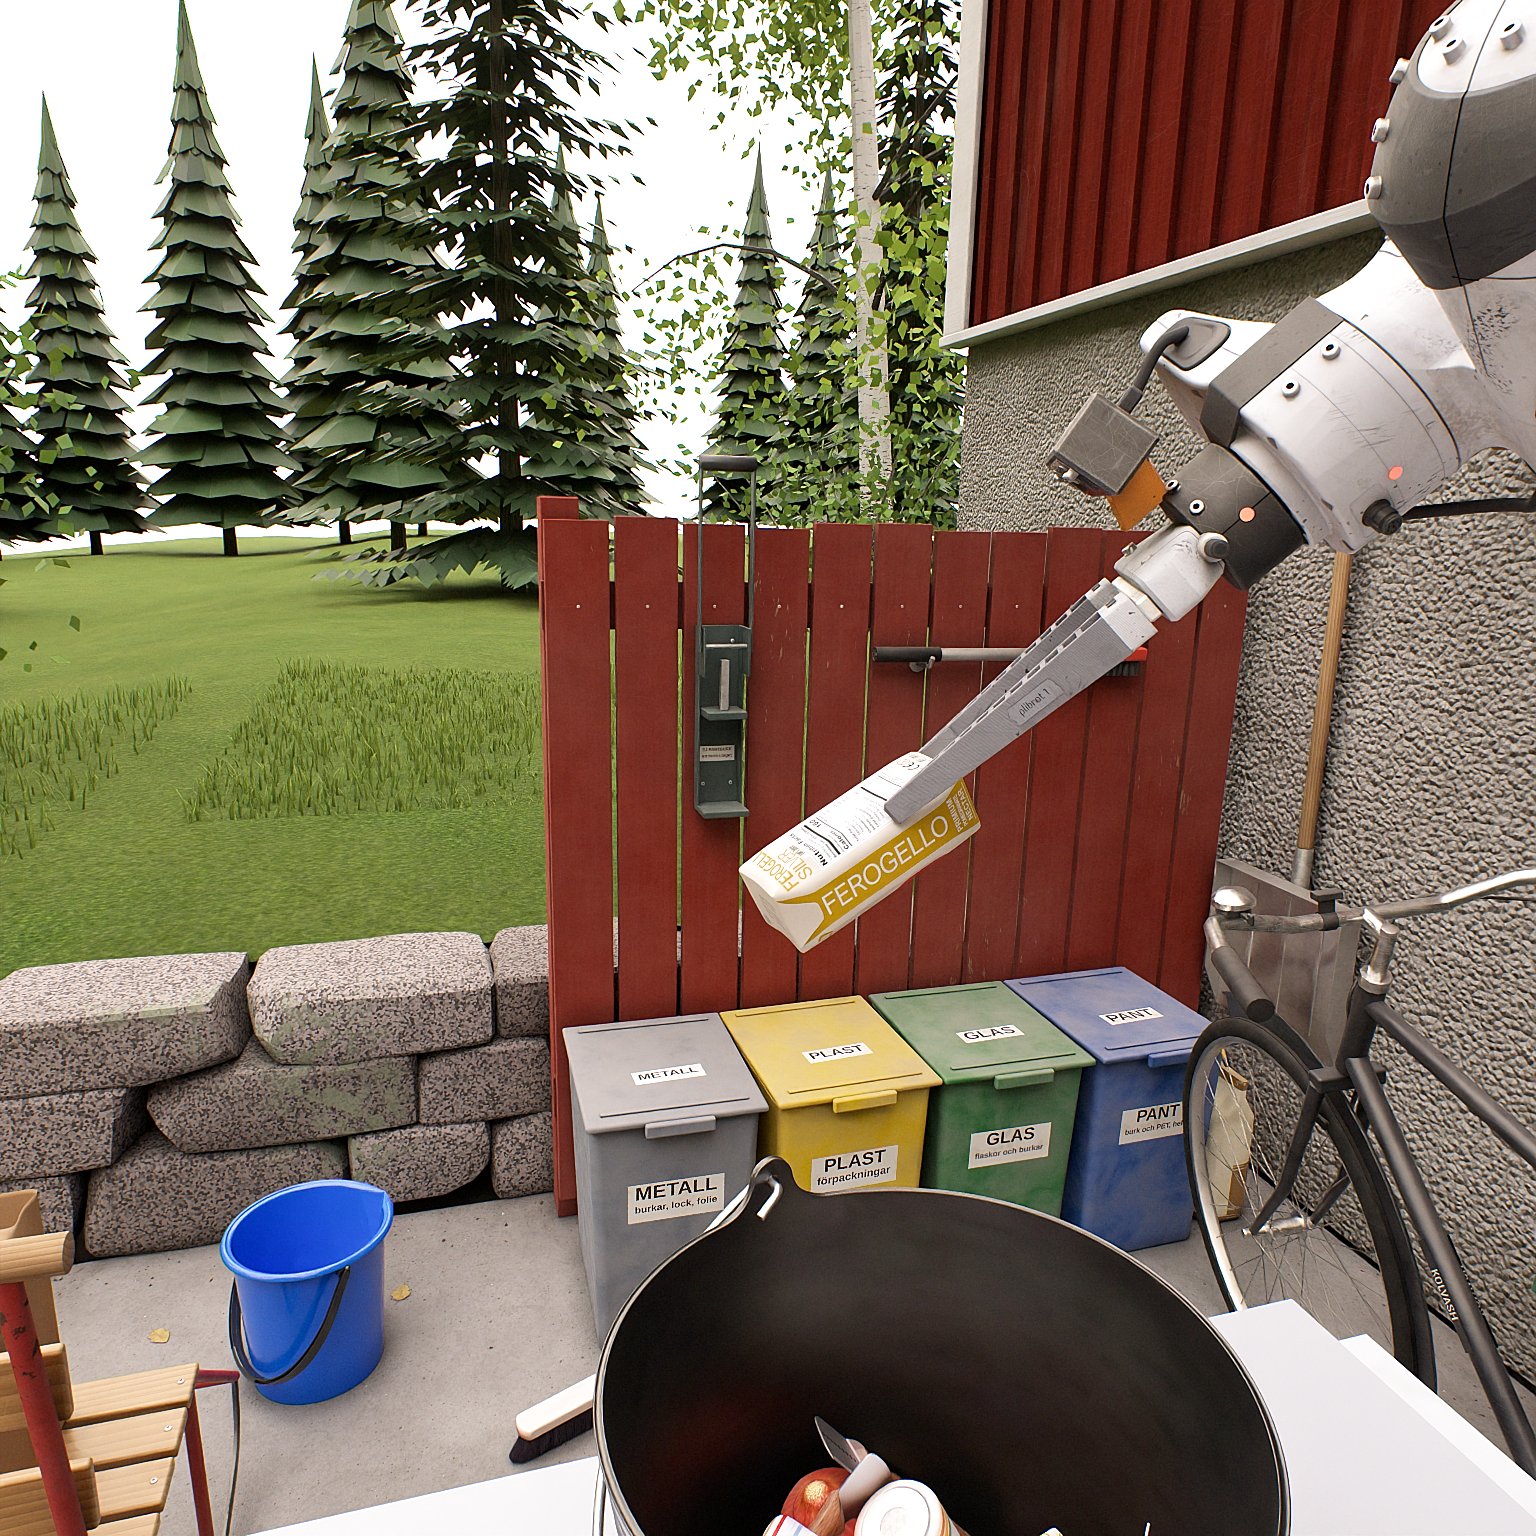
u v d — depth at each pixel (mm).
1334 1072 1561
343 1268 1801
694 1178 1930
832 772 2258
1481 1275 2046
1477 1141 2042
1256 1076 2592
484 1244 2269
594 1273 1964
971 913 2435
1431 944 2118
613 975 2220
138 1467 1255
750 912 2277
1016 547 2263
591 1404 1803
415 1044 2269
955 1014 2283
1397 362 399
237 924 2615
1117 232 2901
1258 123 2376
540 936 2514
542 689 2136
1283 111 2336
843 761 2260
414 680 6149
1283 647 2448
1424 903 1460
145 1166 2182
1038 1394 686
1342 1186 1707
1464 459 420
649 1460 605
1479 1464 791
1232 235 2498
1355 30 2151
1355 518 420
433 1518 726
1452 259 315
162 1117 2171
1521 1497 765
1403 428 403
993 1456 704
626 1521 470
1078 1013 2302
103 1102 2111
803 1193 702
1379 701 2207
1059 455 412
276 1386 1845
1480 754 2001
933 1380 717
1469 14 300
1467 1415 1889
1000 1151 2117
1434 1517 744
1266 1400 841
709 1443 666
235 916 2663
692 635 2107
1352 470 409
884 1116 2018
